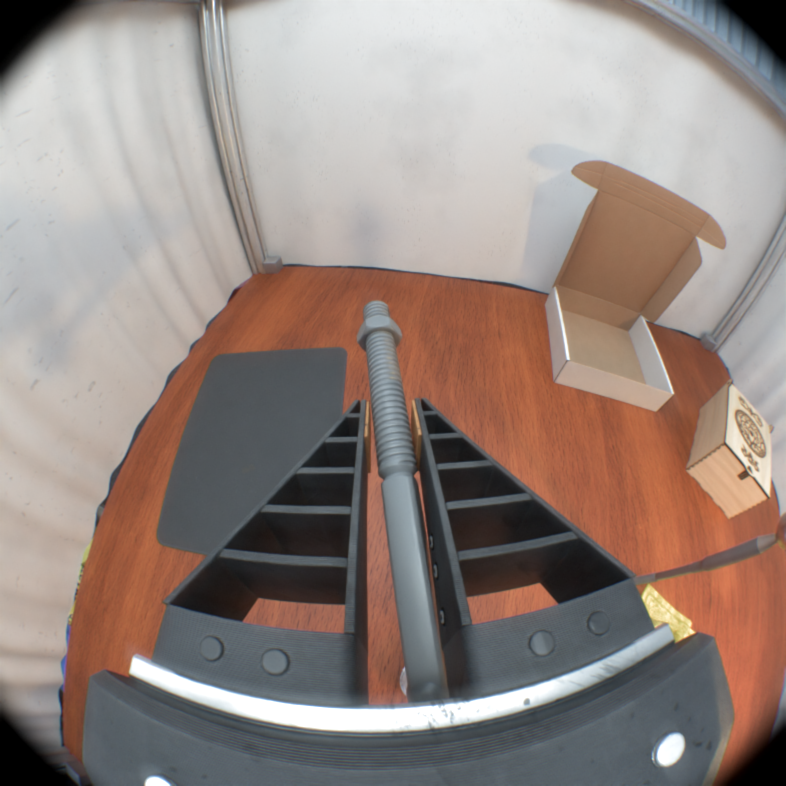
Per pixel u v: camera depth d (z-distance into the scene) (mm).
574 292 588
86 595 232
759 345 413
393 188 546
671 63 146
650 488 369
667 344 590
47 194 146
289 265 2118
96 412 329
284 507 59
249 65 310
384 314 123
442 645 51
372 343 113
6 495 144
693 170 304
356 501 62
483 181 497
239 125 423
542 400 476
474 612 289
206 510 351
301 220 630
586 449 418
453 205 553
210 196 484
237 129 420
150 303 409
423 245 647
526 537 65
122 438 388
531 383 498
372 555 333
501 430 441
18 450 177
